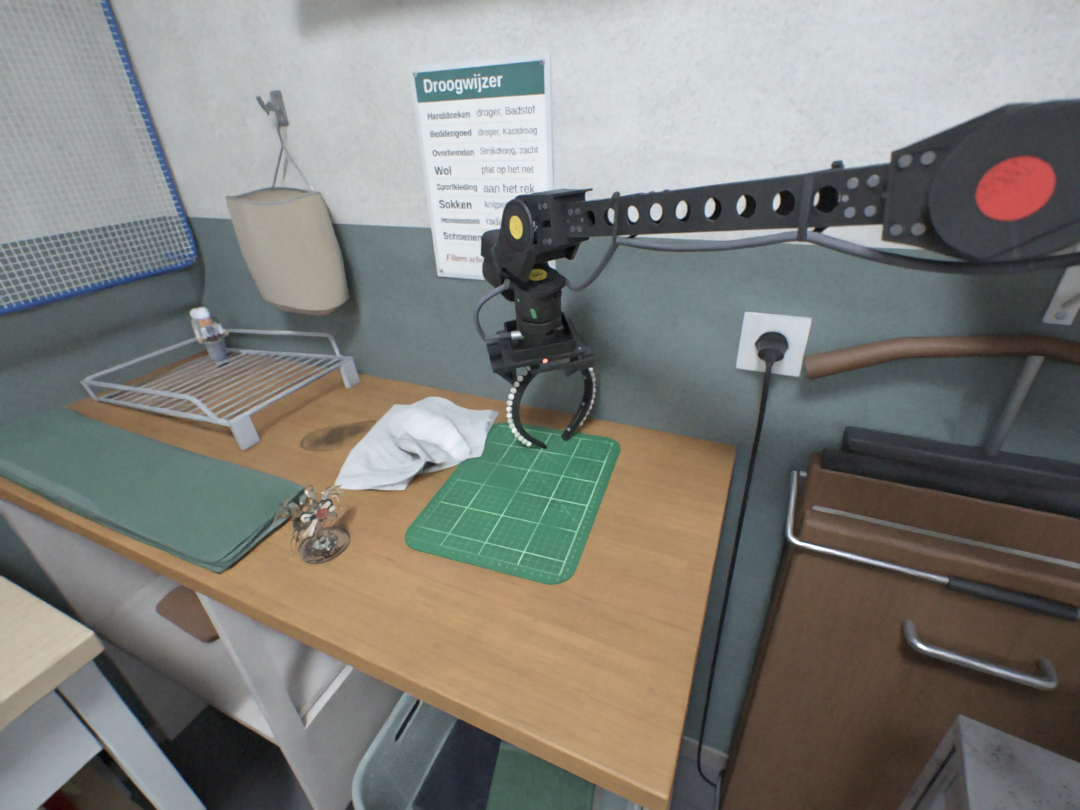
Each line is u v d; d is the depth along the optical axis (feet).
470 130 2.324
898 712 2.113
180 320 3.745
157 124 3.156
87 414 3.086
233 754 4.038
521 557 1.913
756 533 2.705
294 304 2.918
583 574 1.839
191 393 3.277
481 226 2.527
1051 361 1.834
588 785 3.281
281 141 2.755
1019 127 0.705
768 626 2.425
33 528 3.080
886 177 0.918
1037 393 1.897
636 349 2.501
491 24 2.094
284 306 2.980
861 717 2.210
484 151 2.342
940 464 2.004
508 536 2.013
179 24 2.741
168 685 4.039
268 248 2.745
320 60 2.491
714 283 2.200
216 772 3.929
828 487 1.961
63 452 2.602
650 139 2.045
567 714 1.409
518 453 2.512
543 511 2.133
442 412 2.842
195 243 3.469
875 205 0.946
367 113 2.518
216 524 2.084
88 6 2.949
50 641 1.765
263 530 2.065
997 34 1.523
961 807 1.270
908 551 1.768
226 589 1.850
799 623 2.114
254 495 2.187
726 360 2.336
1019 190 0.725
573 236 1.646
